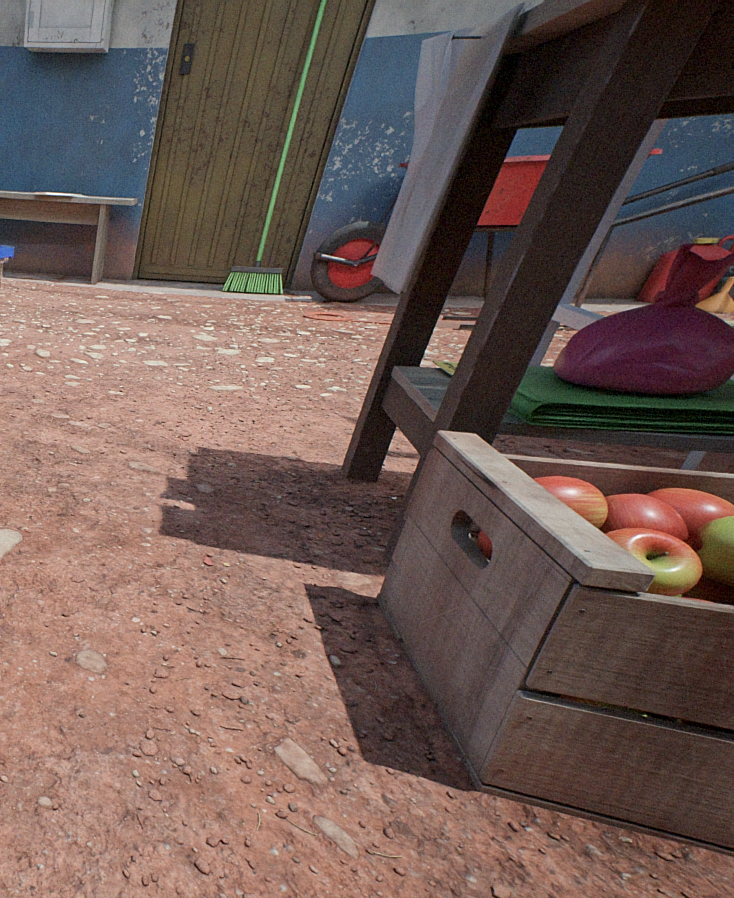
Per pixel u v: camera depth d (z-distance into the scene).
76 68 3.964
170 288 4.035
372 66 3.662
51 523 1.208
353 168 3.825
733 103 1.163
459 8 3.529
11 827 0.645
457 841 0.683
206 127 3.972
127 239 4.215
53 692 0.810
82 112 4.031
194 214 4.141
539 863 0.677
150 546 1.155
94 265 4.001
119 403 1.905
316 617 0.994
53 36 3.793
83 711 0.786
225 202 4.074
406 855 0.664
